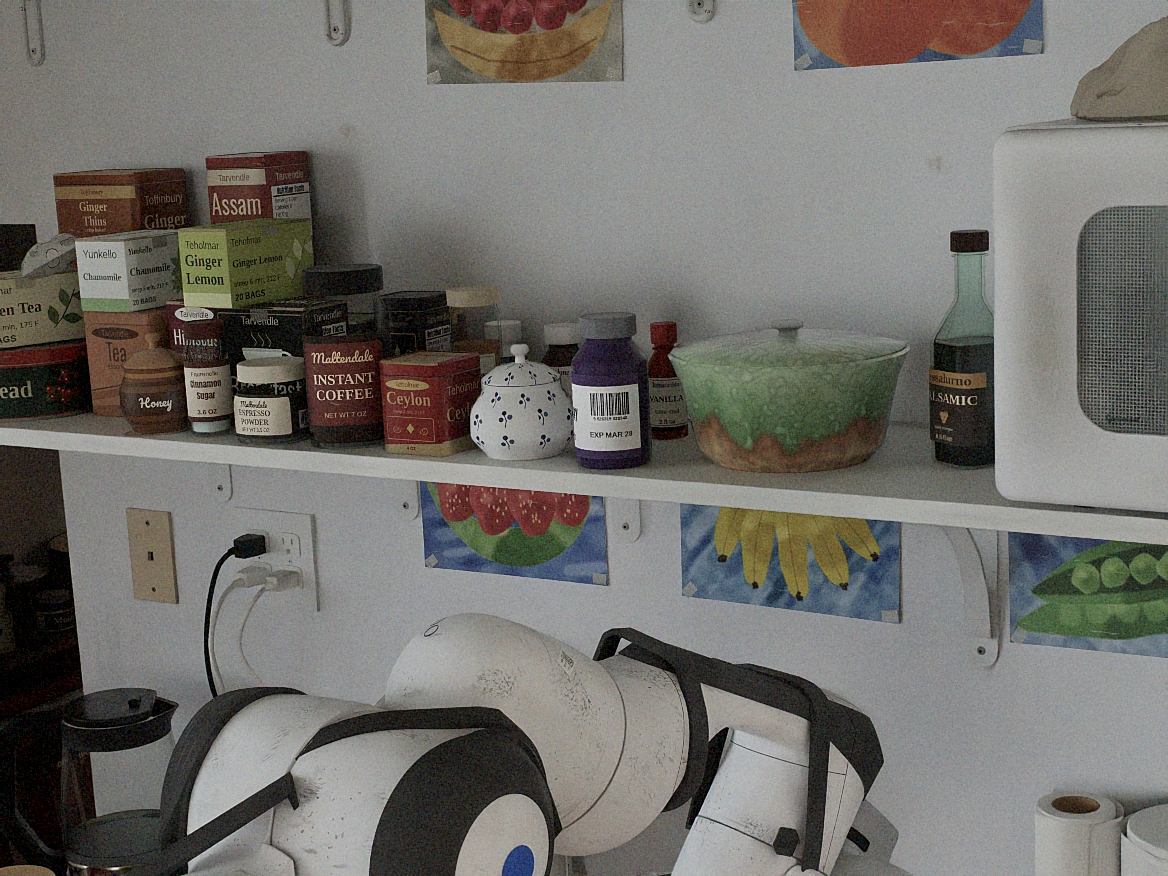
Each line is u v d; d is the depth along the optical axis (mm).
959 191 1688
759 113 1776
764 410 1528
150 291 1981
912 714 1810
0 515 3726
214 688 2194
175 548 2289
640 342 1891
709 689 1124
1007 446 1332
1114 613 1684
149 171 2092
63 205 2139
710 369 1533
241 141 2114
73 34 2218
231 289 1857
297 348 1844
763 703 1172
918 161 1703
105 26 2189
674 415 1715
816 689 1226
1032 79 1634
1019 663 1743
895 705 1818
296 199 2031
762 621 1878
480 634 993
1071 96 1620
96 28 2197
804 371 1505
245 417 1791
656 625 1945
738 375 1520
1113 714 1704
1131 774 1706
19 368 1985
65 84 2240
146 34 2158
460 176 1968
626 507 1933
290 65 2058
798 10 1733
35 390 1992
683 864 1239
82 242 1973
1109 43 1595
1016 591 1728
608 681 1050
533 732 983
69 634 3523
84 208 2122
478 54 1925
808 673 1861
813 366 1505
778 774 1228
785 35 1747
